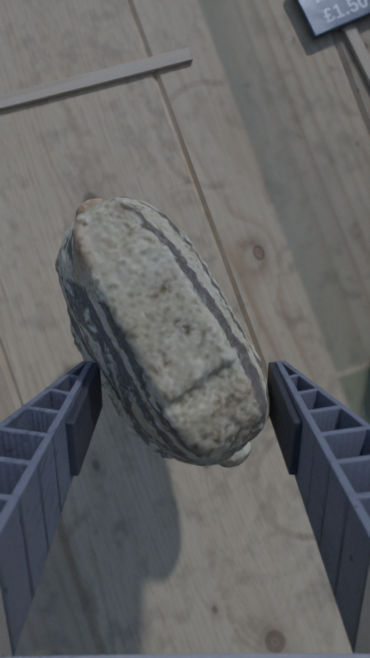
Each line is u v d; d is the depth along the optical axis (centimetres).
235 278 26.2
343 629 25.2
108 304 9.6
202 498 25.1
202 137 26.7
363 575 6.6
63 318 25.1
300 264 26.6
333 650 25.1
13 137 25.7
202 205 26.6
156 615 24.4
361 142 27.6
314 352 26.3
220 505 25.1
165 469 25.0
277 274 26.4
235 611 24.8
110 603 24.2
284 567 25.2
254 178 26.8
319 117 27.4
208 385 10.2
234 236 26.4
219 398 10.2
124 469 24.8
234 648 24.6
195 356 9.9
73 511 24.4
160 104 26.6
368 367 26.5
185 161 26.7
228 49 27.2
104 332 10.7
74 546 24.3
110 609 24.2
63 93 25.9
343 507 7.4
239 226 26.5
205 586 24.7
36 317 25.0
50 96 25.8
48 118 25.9
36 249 25.3
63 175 25.8
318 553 25.4
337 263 26.8
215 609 24.7
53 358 24.9
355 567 6.9
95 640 24.1
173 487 25.0
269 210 26.7
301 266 26.6
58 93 25.8
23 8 26.3
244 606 24.8
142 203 11.7
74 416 10.1
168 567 24.6
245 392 10.4
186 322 9.9
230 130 26.9
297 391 10.9
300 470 10.1
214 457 10.7
